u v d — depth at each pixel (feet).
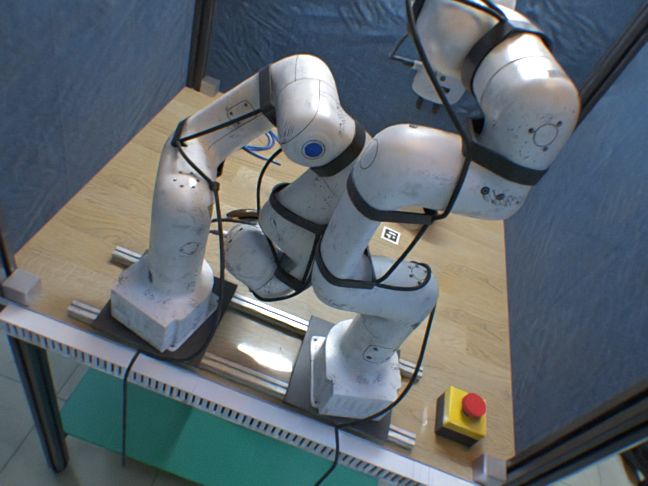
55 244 2.807
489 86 1.525
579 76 3.515
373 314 2.070
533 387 2.868
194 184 2.023
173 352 2.493
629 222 2.608
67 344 2.457
